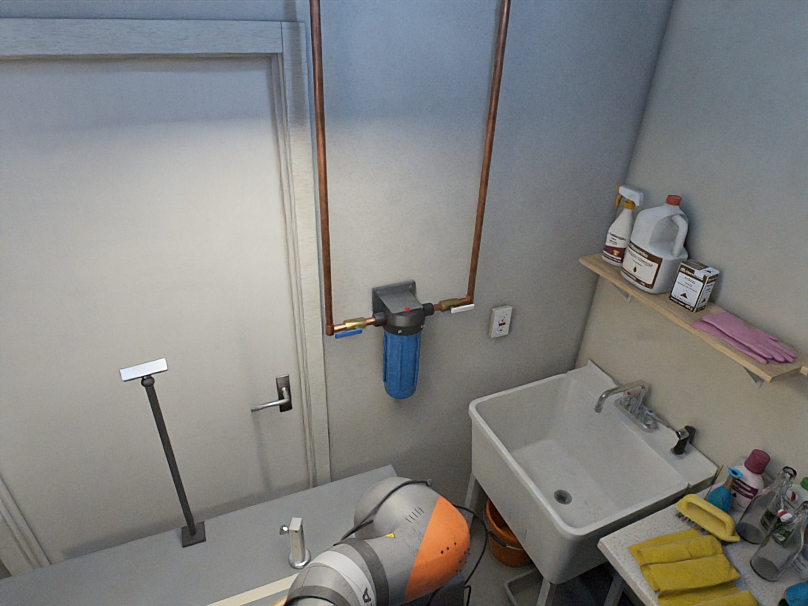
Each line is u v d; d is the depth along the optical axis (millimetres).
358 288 1500
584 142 1578
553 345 2027
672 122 1531
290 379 1637
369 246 1443
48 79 1006
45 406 1341
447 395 1910
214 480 1717
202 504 1749
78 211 1145
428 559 882
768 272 1352
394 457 1963
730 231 1428
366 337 1606
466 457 2165
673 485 1626
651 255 1505
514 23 1291
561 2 1315
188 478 1666
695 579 1227
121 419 1455
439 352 1776
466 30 1249
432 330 1710
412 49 1218
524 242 1684
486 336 1836
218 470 1703
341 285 1470
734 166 1383
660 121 1568
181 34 1002
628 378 1890
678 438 1713
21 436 1354
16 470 1397
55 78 1010
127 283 1271
